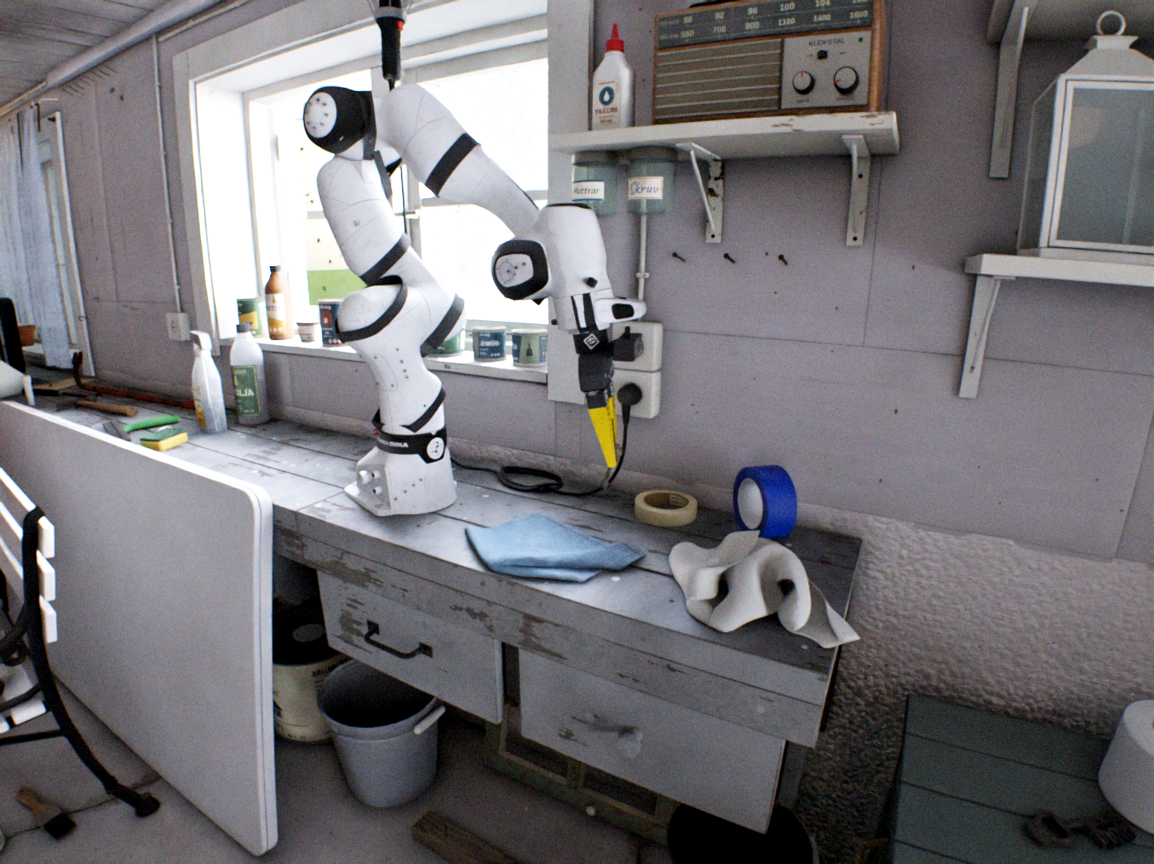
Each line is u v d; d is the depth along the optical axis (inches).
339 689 55.05
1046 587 33.84
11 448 66.96
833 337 36.65
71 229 82.54
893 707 40.28
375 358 37.72
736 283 38.75
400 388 39.54
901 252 33.60
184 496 46.11
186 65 59.67
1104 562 31.92
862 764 42.32
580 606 31.17
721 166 37.09
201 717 47.55
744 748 28.89
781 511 35.93
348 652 43.65
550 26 39.58
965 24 29.02
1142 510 30.29
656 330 40.95
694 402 42.14
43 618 40.38
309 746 58.51
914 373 34.82
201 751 48.13
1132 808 25.31
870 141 29.26
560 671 33.57
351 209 38.22
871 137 28.30
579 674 32.93
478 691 37.46
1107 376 29.81
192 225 65.19
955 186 31.39
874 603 39.31
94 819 47.40
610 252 42.46
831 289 36.02
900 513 37.09
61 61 71.28
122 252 76.21
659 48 31.56
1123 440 30.07
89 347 87.67
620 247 42.01
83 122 74.95
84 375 91.93
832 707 42.71
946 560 36.44
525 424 49.74
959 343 33.24
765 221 36.92
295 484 46.70
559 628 32.38
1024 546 33.98
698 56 30.67
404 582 37.82
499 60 51.41
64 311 103.40
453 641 37.40
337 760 56.96
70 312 103.75
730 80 30.23
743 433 40.94
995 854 24.82
